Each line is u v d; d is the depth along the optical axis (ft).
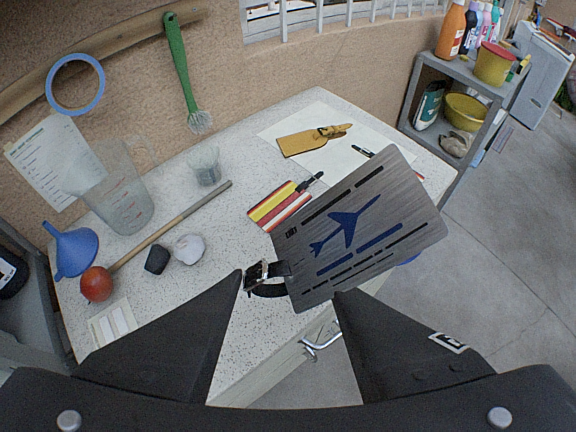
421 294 4.196
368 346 0.260
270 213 1.552
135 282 1.318
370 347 0.258
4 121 0.824
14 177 1.061
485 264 4.435
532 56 5.603
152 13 1.071
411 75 3.512
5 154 0.950
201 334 0.278
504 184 5.610
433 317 3.954
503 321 3.770
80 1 0.801
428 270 4.440
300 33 2.053
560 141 6.944
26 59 0.780
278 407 3.283
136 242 1.462
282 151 1.840
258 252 1.425
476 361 0.209
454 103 4.417
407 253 0.352
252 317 1.227
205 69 1.598
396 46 2.798
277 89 2.143
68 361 1.044
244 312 1.241
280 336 1.175
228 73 1.738
